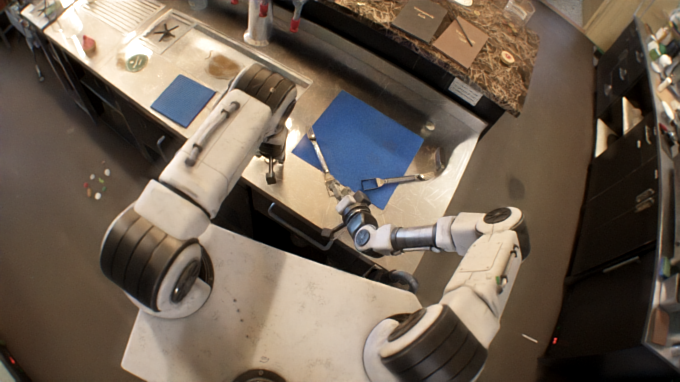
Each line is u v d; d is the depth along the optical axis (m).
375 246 0.775
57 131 1.936
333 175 1.077
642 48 2.091
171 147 1.336
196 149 0.416
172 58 1.223
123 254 0.347
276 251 0.534
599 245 1.829
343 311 0.513
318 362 0.477
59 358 1.402
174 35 1.229
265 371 0.454
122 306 1.617
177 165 0.408
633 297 1.320
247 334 0.477
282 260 0.530
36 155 1.841
